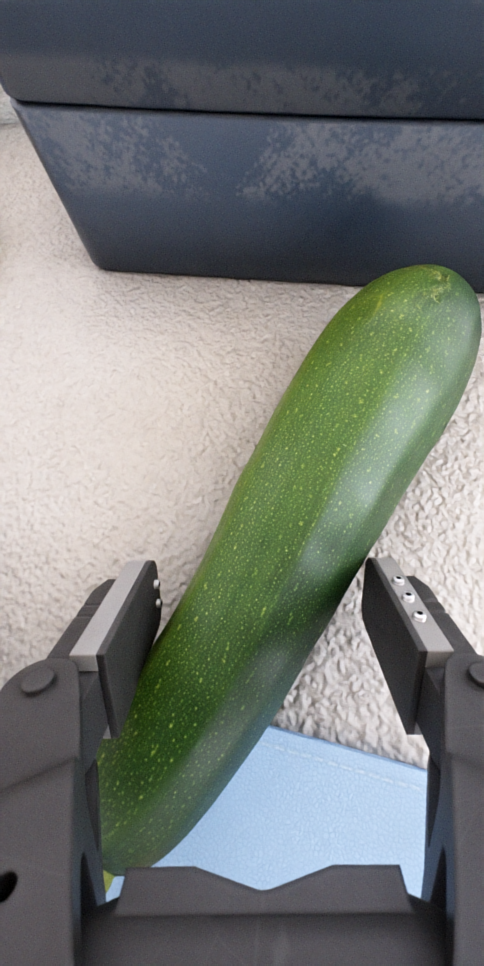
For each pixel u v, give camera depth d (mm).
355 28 97
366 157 123
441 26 96
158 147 127
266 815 105
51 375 161
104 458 147
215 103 114
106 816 78
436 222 140
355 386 99
